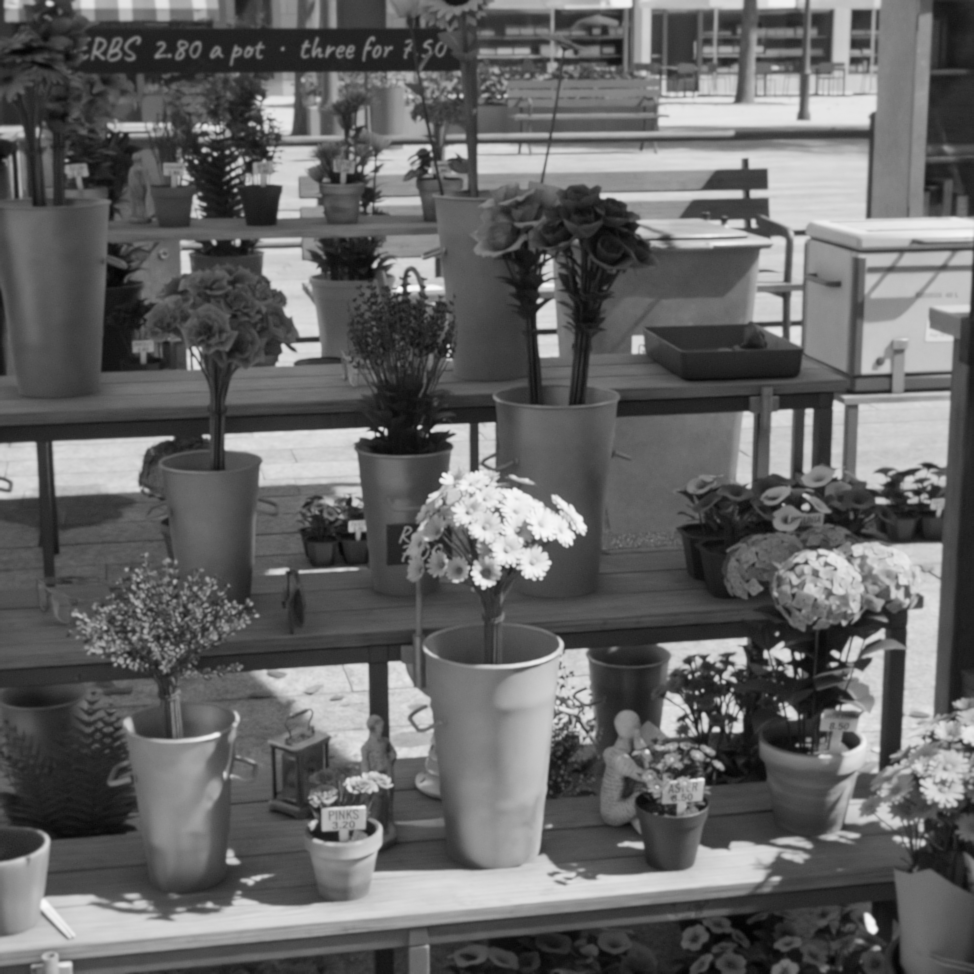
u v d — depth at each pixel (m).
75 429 2.574
